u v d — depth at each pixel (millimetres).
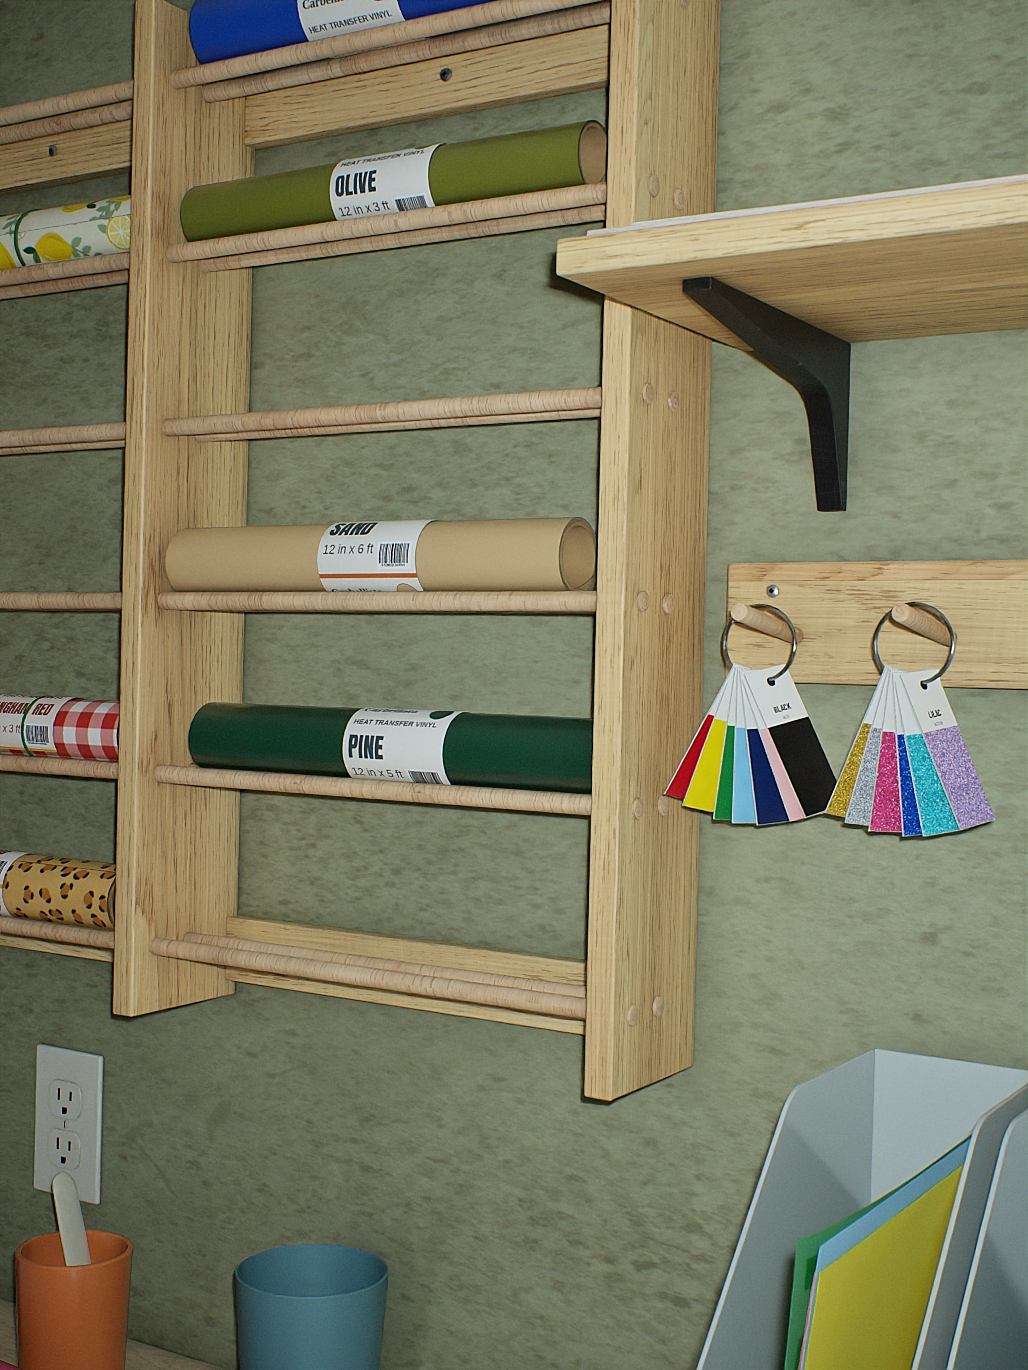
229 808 1225
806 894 1010
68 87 1334
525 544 1003
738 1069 1032
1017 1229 826
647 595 972
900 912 979
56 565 1339
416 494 1158
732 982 1034
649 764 984
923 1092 954
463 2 1035
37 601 1219
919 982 973
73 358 1330
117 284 1305
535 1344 1106
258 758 1113
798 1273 666
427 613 1153
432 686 1151
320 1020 1199
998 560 934
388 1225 1168
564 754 988
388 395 1171
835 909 1000
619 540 954
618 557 954
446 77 1125
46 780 1343
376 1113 1174
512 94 1101
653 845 991
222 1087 1247
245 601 1117
